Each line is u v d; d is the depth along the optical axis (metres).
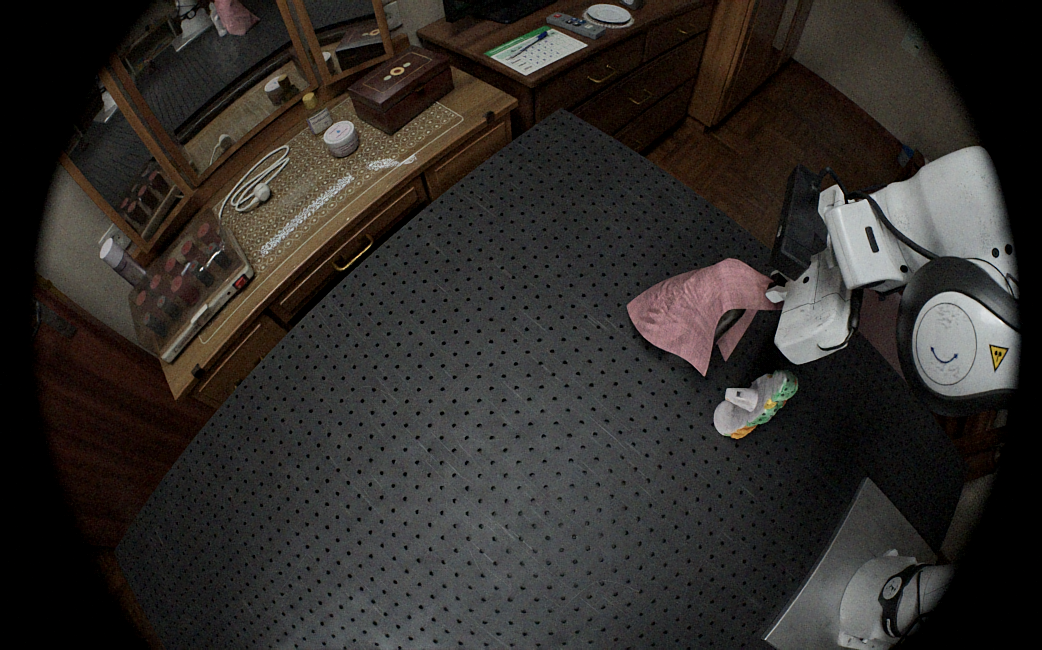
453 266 0.736
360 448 0.632
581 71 1.003
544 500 0.591
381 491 0.599
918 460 0.559
